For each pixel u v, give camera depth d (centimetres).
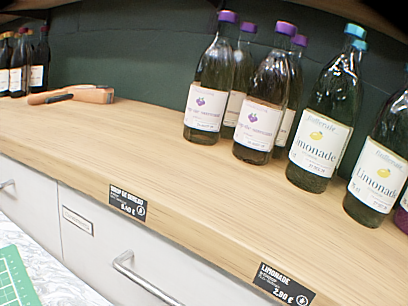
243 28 36.7
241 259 28.7
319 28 36.4
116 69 65.9
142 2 49.0
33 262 32.8
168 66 58.7
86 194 36.7
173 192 32.5
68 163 35.3
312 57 41.5
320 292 25.4
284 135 45.3
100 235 42.8
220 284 34.7
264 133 39.3
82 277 52.6
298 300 27.2
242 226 30.0
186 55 54.7
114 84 69.3
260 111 37.1
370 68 36.2
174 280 38.8
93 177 34.1
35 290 29.6
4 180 53.0
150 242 37.6
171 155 41.0
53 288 30.7
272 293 28.6
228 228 29.2
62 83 78.2
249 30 36.7
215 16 45.0
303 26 37.8
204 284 36.2
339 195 44.8
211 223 29.2
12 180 49.9
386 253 34.0
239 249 28.2
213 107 41.0
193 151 43.9
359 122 44.3
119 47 61.0
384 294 27.1
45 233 52.7
